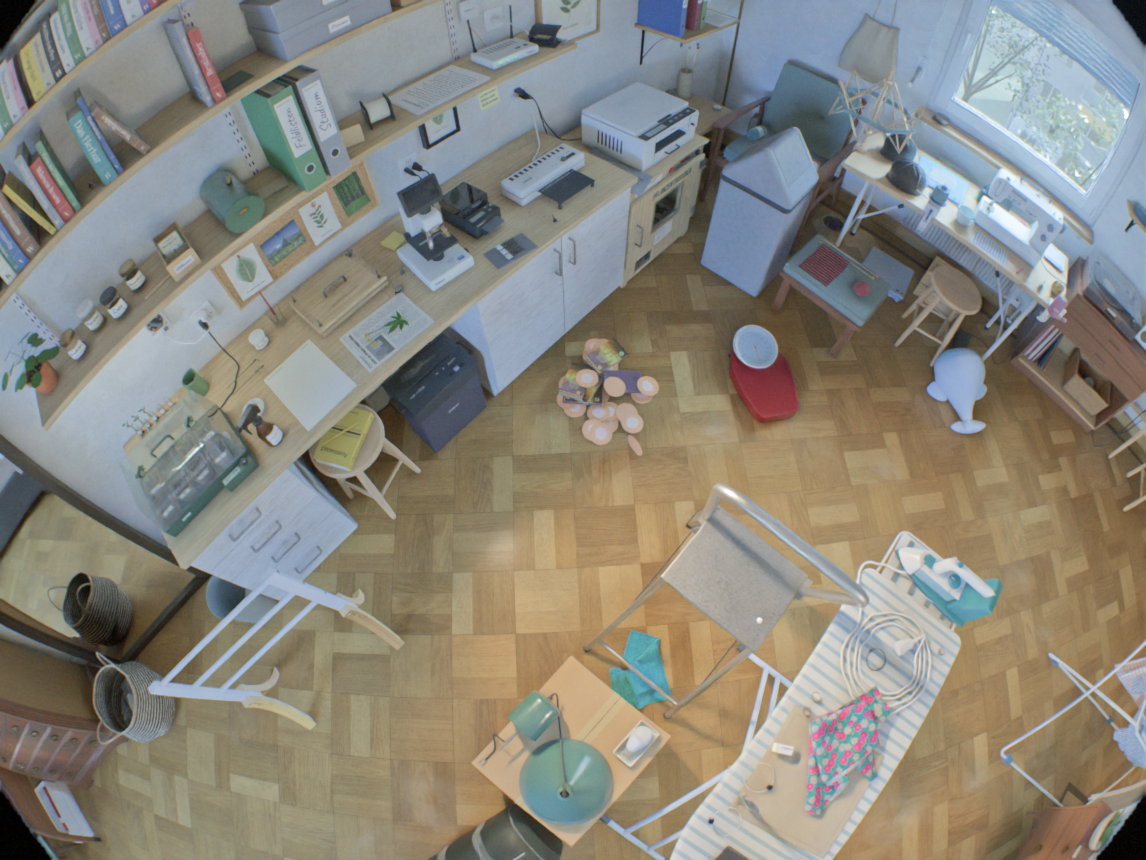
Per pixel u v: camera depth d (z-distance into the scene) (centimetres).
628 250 246.4
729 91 312.6
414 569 206.6
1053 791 138.9
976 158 223.1
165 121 94.2
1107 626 175.0
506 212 194.0
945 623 109.6
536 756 137.2
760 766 96.1
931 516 212.2
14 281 71.8
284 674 184.2
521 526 215.2
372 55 141.0
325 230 172.8
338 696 181.4
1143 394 202.1
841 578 77.1
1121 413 228.5
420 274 173.6
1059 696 163.6
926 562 110.2
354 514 217.5
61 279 100.9
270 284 167.7
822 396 242.5
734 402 241.3
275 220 153.8
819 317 265.3
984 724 164.8
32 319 96.7
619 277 256.9
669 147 222.9
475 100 187.5
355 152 137.9
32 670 122.4
